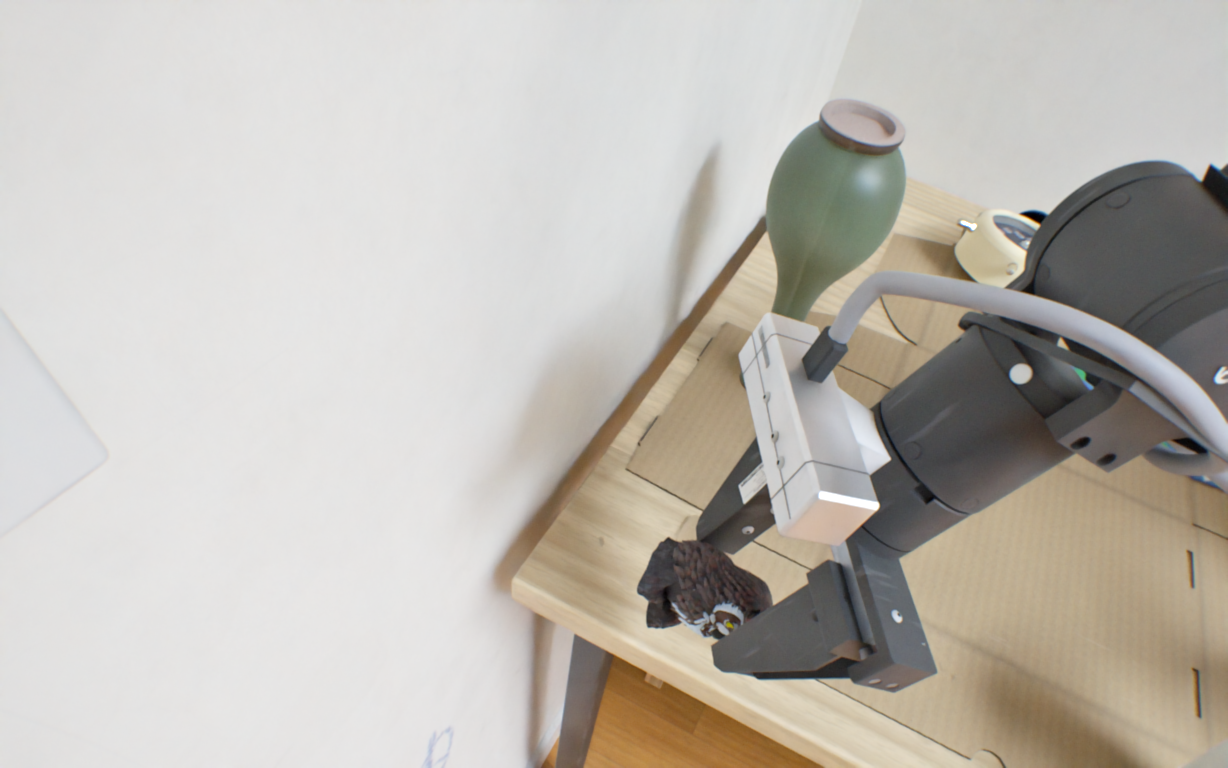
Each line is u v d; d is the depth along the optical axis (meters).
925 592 0.474
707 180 0.511
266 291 0.181
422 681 0.428
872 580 0.265
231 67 0.146
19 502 0.136
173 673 0.214
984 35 0.721
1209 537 0.553
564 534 0.457
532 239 0.302
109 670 0.190
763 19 0.462
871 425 0.263
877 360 0.616
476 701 0.571
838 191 0.401
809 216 0.414
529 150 0.268
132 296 0.148
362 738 0.379
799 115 0.714
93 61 0.123
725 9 0.391
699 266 0.608
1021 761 0.413
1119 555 0.525
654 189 0.416
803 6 0.539
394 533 0.307
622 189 0.370
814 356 0.247
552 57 0.254
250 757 0.279
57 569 0.161
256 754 0.282
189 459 0.182
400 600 0.344
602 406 0.523
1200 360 0.194
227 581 0.218
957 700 0.430
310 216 0.183
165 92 0.136
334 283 0.203
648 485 0.493
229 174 0.156
